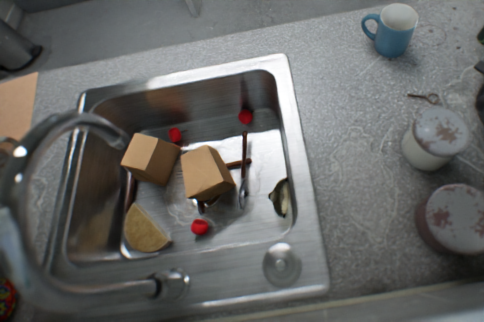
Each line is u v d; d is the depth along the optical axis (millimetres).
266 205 721
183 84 721
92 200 662
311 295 474
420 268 476
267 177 754
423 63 662
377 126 604
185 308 488
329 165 578
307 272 492
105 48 2099
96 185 683
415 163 543
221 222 715
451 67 648
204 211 720
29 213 607
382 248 497
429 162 511
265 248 519
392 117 609
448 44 678
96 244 644
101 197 691
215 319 477
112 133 392
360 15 754
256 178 757
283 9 2059
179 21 2133
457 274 465
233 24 2049
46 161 663
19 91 775
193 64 745
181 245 700
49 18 2349
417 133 489
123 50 2065
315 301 473
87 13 2315
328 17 764
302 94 663
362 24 664
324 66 692
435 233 434
